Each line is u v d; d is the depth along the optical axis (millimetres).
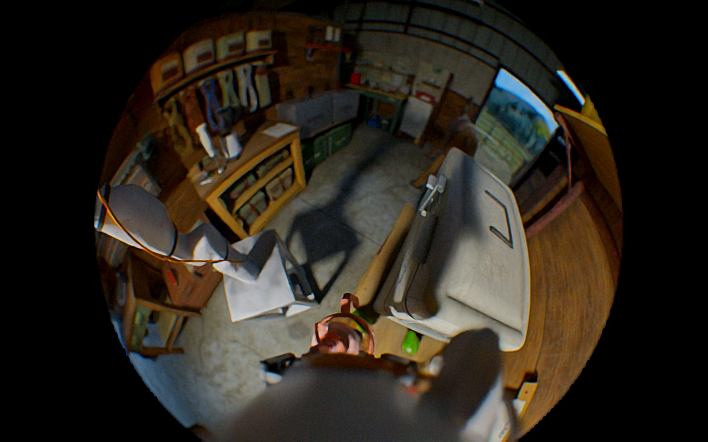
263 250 551
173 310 435
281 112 1082
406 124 2592
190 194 766
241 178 974
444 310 158
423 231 244
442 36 888
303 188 1700
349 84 2317
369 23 1118
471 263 199
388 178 2038
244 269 398
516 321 144
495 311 159
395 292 282
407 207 723
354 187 1851
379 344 406
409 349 359
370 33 1349
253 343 828
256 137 948
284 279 510
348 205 1692
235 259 350
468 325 148
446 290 177
